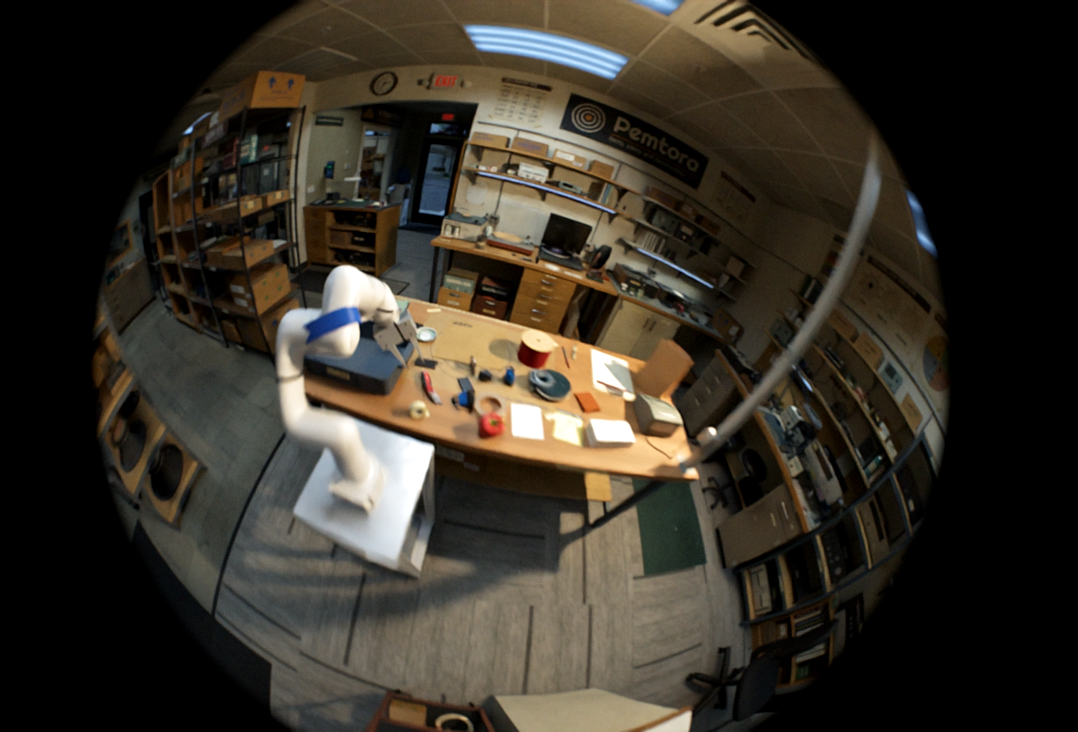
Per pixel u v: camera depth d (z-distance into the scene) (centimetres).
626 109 161.7
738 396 191.1
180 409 87.1
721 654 68.6
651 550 140.1
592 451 89.7
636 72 93.0
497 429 79.5
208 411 105.0
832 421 108.4
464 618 91.3
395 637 72.1
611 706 39.2
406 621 81.1
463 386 95.7
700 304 274.2
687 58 51.6
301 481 114.2
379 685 45.9
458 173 224.5
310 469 122.2
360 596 82.5
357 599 80.5
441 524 128.8
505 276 298.1
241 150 56.0
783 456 117.5
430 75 143.1
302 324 35.0
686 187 204.9
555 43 82.8
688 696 46.1
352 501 50.5
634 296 238.5
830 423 110.5
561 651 83.8
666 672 67.4
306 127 154.8
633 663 76.4
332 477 50.9
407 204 487.0
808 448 100.2
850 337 91.0
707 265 258.0
